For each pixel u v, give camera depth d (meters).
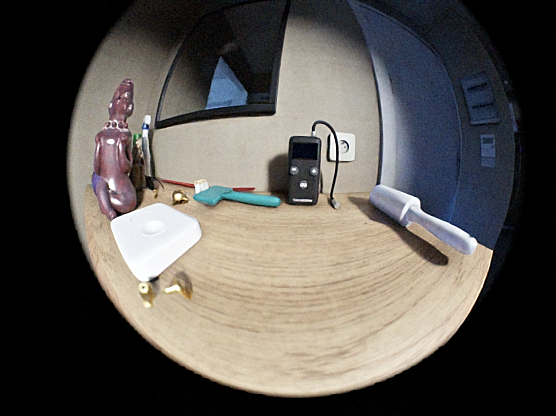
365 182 0.340
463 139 0.347
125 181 0.070
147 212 0.072
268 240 0.126
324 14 0.282
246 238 0.124
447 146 0.354
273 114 0.315
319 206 0.238
